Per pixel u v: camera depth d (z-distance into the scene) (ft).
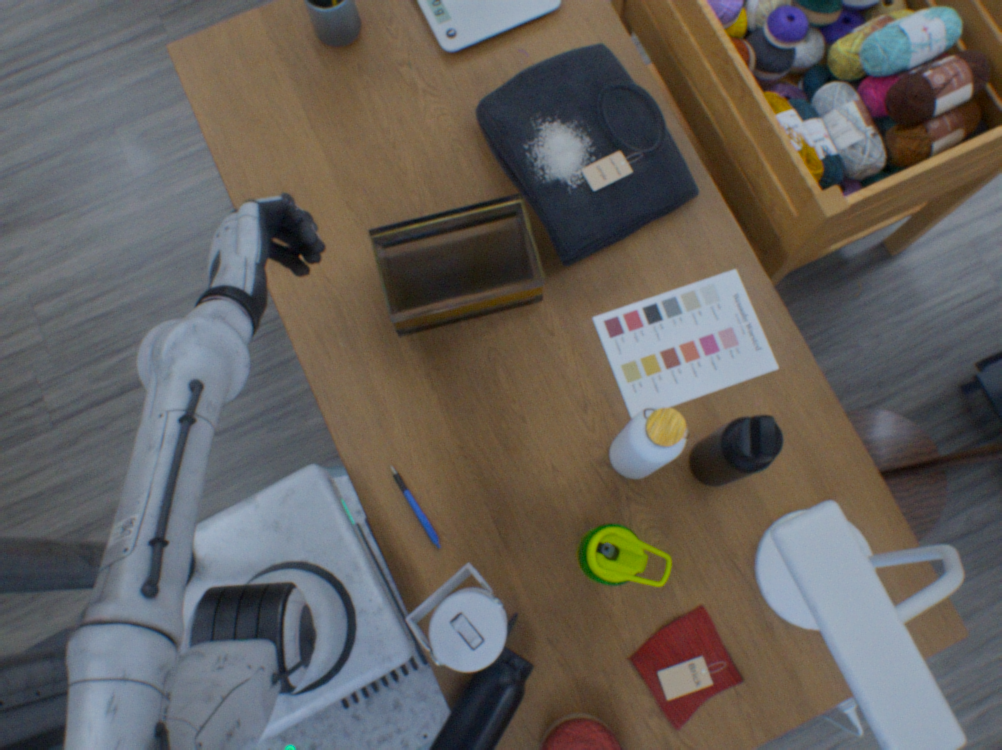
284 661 2.857
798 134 4.813
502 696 3.611
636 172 4.176
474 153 4.448
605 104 4.268
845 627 2.454
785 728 3.802
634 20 5.668
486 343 4.216
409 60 4.575
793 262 5.179
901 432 6.537
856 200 4.477
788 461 4.072
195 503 2.265
